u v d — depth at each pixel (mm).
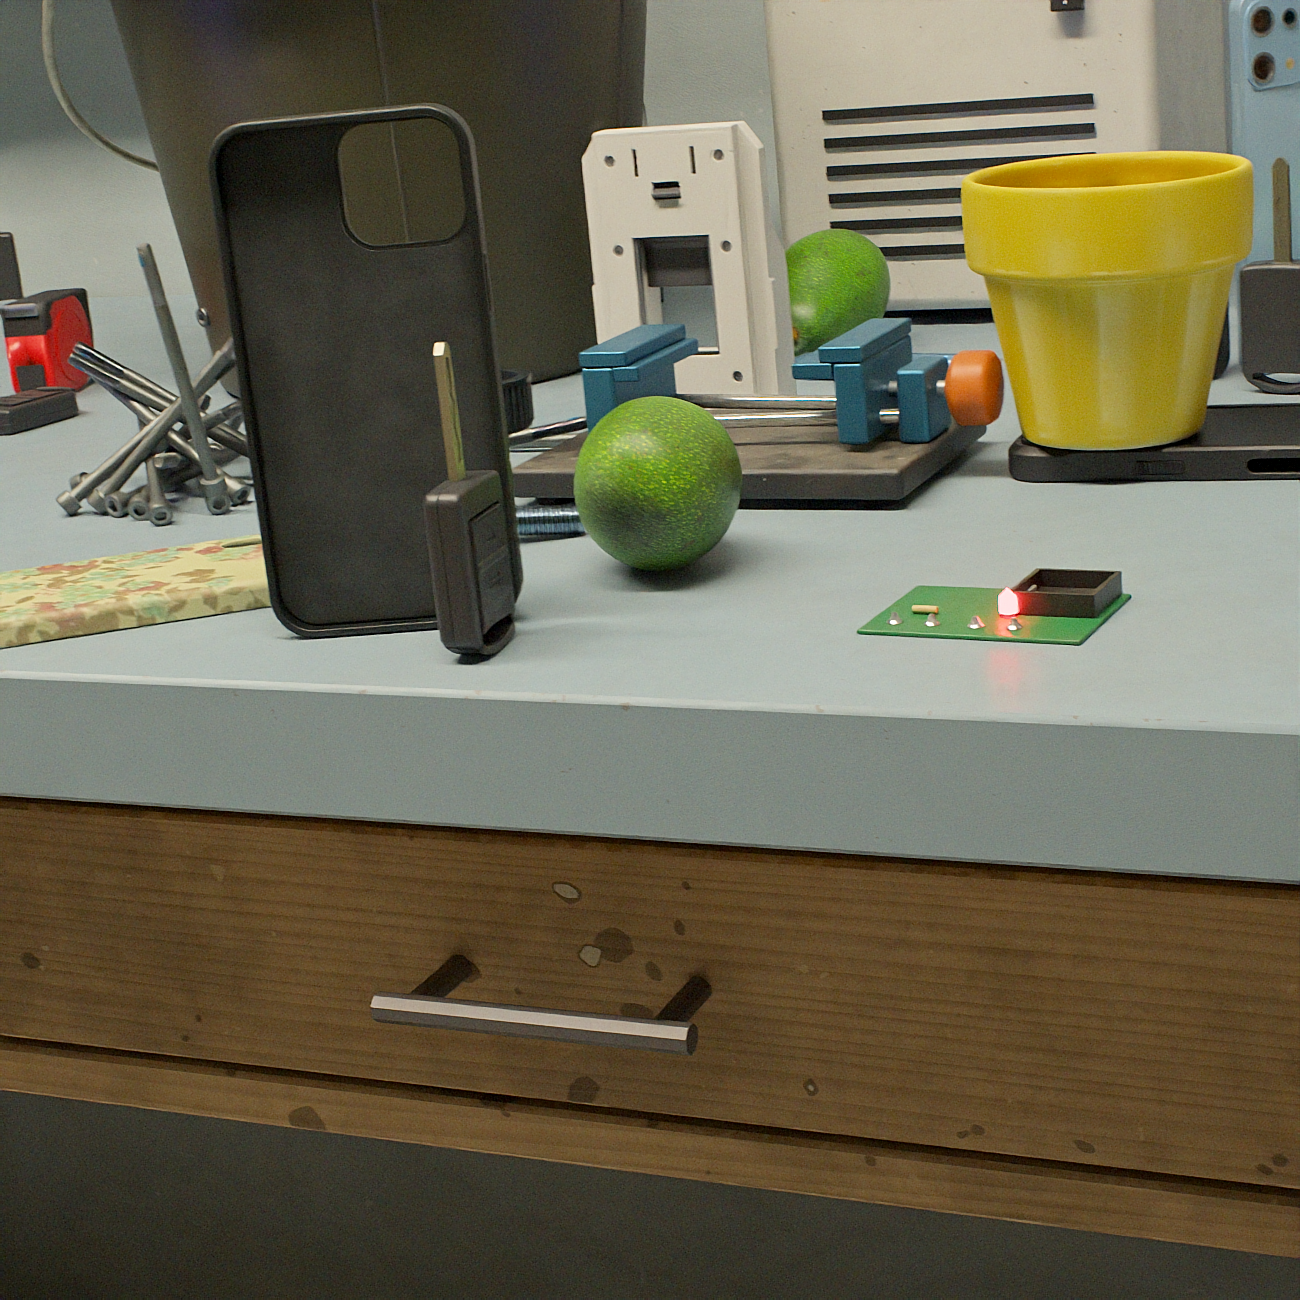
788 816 687
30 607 825
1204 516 832
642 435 791
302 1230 1904
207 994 861
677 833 704
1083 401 873
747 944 765
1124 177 925
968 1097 749
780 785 686
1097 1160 737
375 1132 848
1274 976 697
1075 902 715
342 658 766
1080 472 895
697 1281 1764
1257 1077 708
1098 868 655
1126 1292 1624
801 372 905
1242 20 1007
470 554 736
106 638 817
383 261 762
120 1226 1982
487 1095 831
